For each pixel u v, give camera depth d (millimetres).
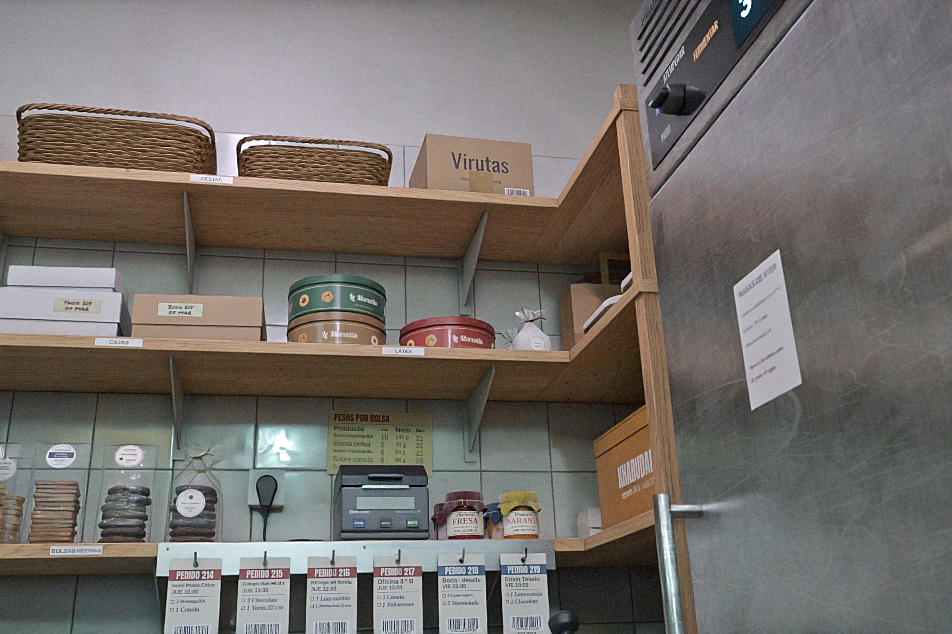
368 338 1693
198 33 2107
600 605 1826
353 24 2202
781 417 960
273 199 1740
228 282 1908
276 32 2150
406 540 1525
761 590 986
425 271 2007
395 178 2074
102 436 1749
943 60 742
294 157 1769
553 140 2200
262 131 2051
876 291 814
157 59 2062
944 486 722
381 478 1574
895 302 788
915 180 769
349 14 2210
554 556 1561
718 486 1091
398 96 2156
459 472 1864
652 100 1252
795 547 925
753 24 1053
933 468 735
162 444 1765
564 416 1952
